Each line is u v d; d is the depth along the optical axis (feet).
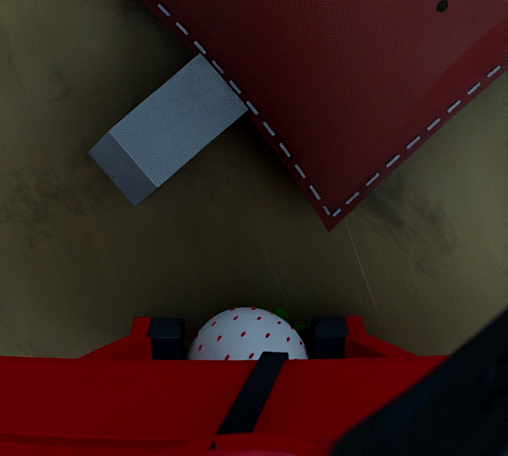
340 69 0.638
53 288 0.809
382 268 0.785
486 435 0.212
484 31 0.631
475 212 0.769
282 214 0.780
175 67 0.757
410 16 0.614
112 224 0.792
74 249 0.799
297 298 0.796
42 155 0.781
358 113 0.658
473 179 0.762
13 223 0.798
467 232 0.773
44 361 0.606
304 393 0.560
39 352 0.825
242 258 0.791
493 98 0.745
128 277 0.802
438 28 0.620
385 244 0.780
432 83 0.650
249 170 0.773
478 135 0.753
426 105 0.670
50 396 0.552
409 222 0.775
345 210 0.722
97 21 0.751
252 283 0.796
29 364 0.598
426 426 0.241
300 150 0.700
